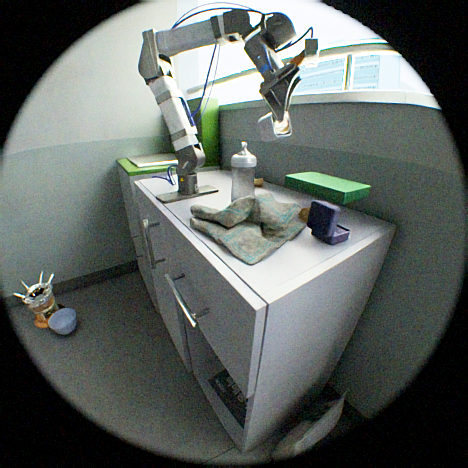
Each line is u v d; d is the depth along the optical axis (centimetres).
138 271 165.2
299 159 69.3
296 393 56.2
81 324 116.3
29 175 105.0
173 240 51.6
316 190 46.0
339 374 74.2
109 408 76.5
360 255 39.1
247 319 28.0
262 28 41.8
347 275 38.9
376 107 45.6
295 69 41.2
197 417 77.1
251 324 27.3
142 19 104.5
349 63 52.5
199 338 83.0
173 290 45.1
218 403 77.2
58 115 103.0
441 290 41.5
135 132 129.9
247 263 33.7
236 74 92.0
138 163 97.8
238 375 36.4
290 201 62.1
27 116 93.1
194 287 45.8
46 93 94.5
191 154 58.2
